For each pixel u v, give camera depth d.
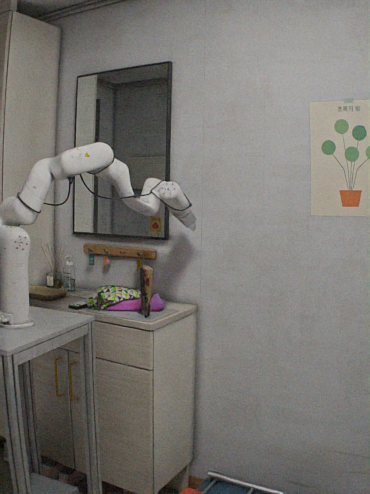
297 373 1.787
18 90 2.045
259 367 1.862
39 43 2.124
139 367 1.714
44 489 1.589
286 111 1.743
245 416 1.903
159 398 1.742
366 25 1.566
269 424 1.854
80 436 1.878
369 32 1.563
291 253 1.773
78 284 2.281
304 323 1.764
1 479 1.996
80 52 2.194
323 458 1.748
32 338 1.329
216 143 1.889
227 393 1.937
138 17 2.025
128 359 1.722
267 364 1.845
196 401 2.011
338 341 1.704
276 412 1.837
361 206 1.635
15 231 1.408
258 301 1.848
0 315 1.417
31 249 2.199
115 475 1.805
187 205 1.765
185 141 1.954
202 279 1.959
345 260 1.676
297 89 1.715
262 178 1.808
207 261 1.943
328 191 1.689
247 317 1.874
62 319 1.559
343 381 1.700
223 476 1.871
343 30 1.609
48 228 2.294
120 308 1.816
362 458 1.670
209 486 1.830
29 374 1.739
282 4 1.710
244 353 1.890
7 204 1.477
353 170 1.639
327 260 1.708
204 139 1.913
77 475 2.045
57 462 2.173
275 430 1.842
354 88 1.612
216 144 1.889
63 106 2.262
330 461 1.734
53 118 2.266
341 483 1.714
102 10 2.119
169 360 1.794
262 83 1.779
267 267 1.822
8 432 1.233
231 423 1.936
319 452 1.755
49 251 2.277
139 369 1.702
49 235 2.303
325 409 1.738
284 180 1.767
